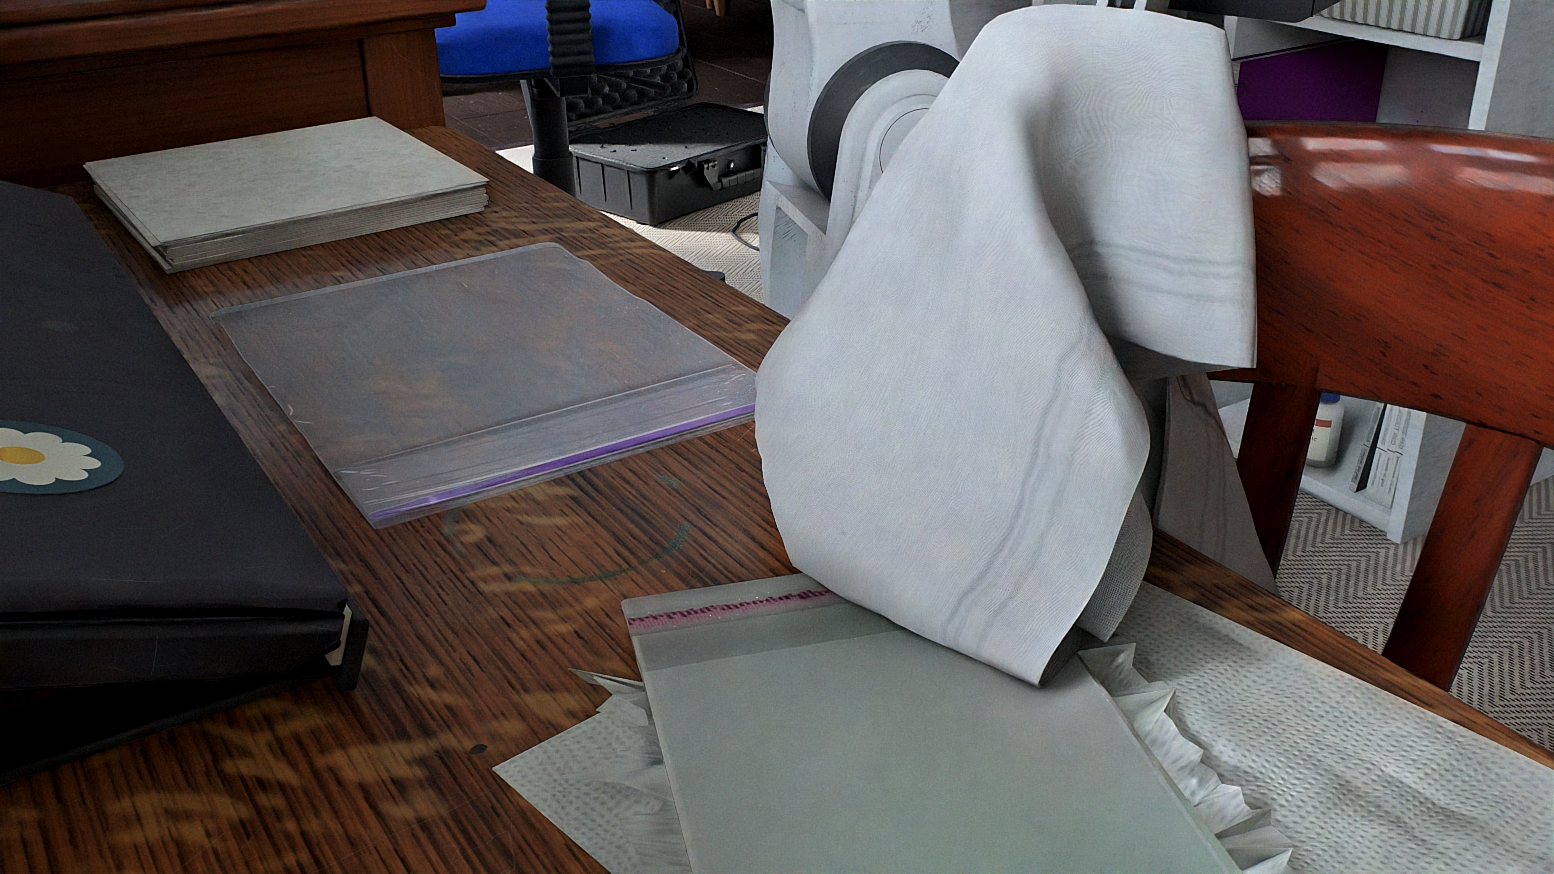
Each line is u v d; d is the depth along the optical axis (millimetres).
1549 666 1553
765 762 309
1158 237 362
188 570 317
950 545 343
